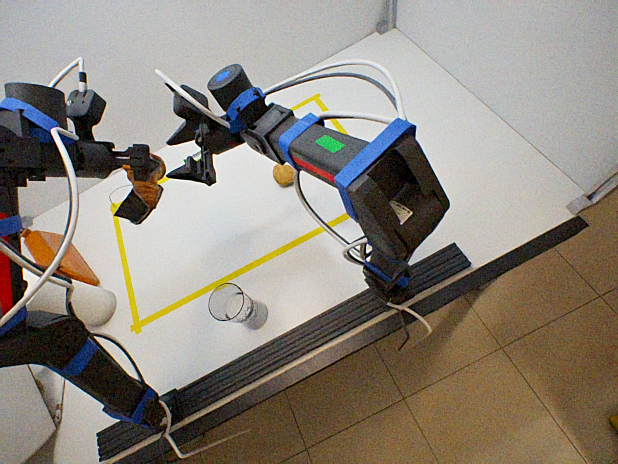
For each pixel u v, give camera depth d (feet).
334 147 1.194
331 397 4.418
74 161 1.458
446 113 2.887
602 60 1.805
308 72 1.561
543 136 2.430
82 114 1.510
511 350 4.157
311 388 4.523
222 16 2.763
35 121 1.282
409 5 3.108
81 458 2.384
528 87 2.338
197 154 3.385
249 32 2.968
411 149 1.027
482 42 2.520
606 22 1.697
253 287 2.628
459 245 2.383
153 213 3.207
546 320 4.203
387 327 2.275
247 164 3.184
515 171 2.516
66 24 2.359
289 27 3.090
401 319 2.158
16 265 1.256
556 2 1.876
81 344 1.488
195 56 2.935
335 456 4.130
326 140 1.242
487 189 2.509
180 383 2.443
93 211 3.414
